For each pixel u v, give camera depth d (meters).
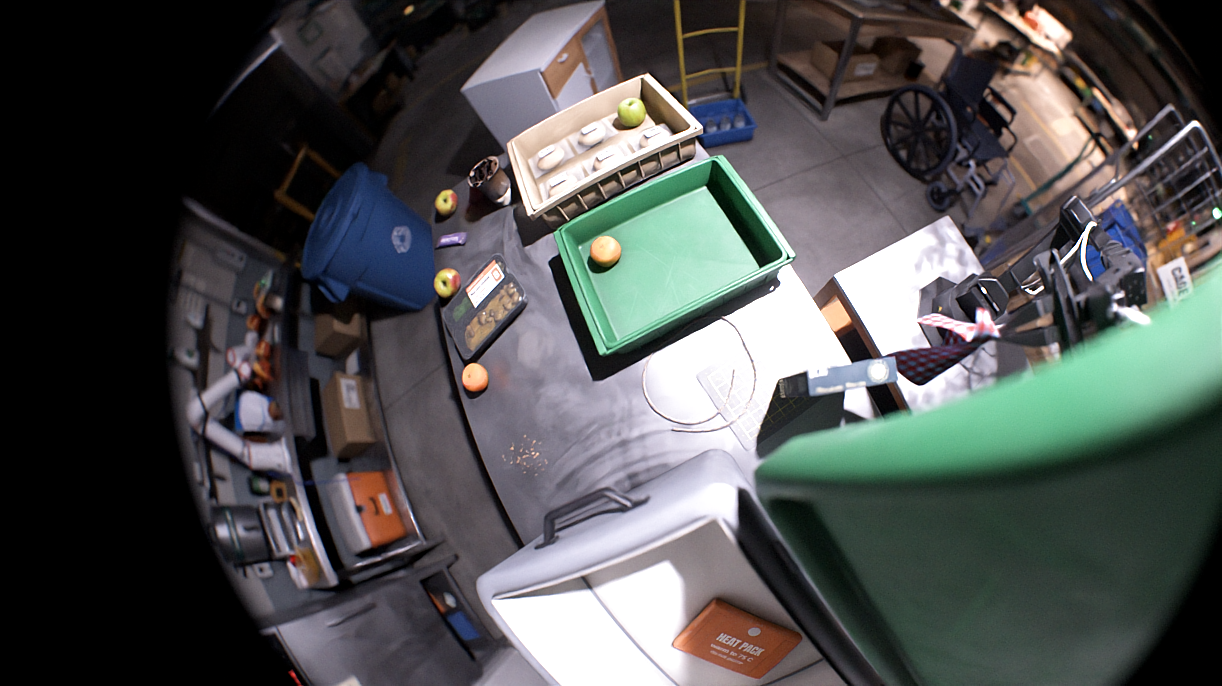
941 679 0.149
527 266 0.641
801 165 1.724
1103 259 0.207
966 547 0.123
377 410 1.170
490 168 0.575
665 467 0.544
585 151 0.705
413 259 1.268
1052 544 0.073
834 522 0.236
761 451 0.550
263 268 0.623
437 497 1.250
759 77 1.954
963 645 0.125
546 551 0.298
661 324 0.518
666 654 0.410
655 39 2.140
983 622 0.109
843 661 0.230
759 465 0.265
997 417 0.095
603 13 1.048
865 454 0.157
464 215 0.685
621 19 2.309
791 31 2.194
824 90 1.663
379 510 0.904
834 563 0.248
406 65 2.156
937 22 1.054
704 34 2.152
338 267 0.803
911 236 0.725
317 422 0.938
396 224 1.096
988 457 0.085
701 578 0.460
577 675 0.250
